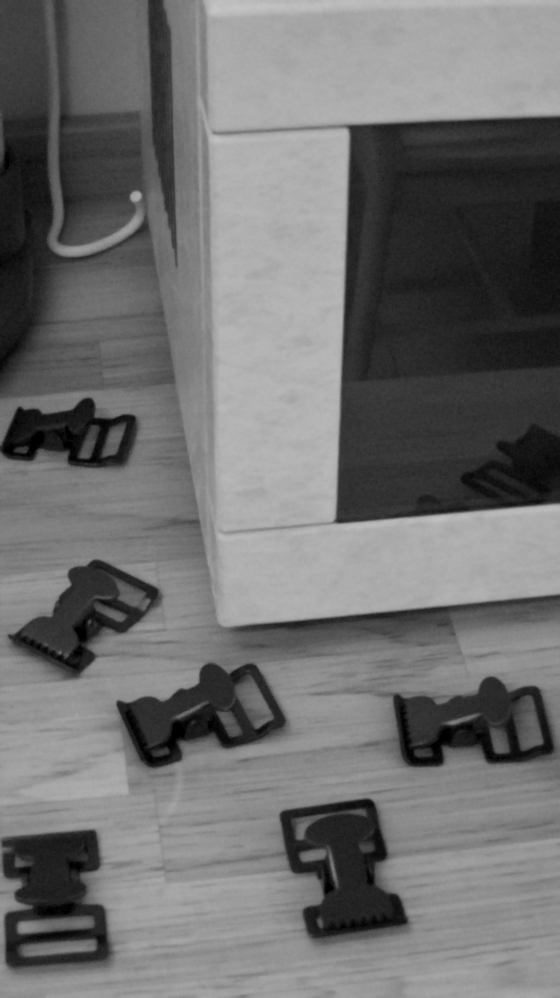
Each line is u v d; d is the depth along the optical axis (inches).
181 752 24.54
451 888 22.61
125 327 33.10
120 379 31.74
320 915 21.95
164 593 27.18
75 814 23.60
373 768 24.31
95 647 26.21
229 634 26.46
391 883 22.68
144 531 28.36
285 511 24.40
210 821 23.53
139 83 34.32
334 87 20.23
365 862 22.63
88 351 32.46
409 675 25.77
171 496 29.07
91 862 22.84
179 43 23.63
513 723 24.88
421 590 25.78
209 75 19.95
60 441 29.81
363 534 24.89
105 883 22.66
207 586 27.31
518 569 25.80
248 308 22.10
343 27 19.73
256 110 20.28
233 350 22.49
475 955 21.73
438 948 21.83
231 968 21.58
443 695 25.44
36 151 36.13
